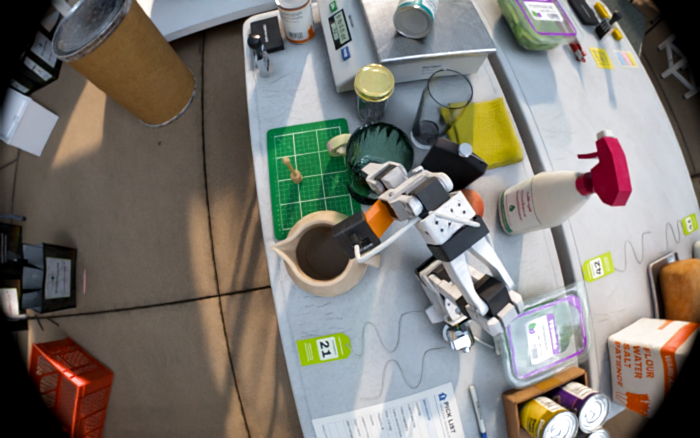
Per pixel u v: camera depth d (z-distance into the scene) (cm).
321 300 52.1
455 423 47.0
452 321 44.6
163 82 118.8
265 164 57.6
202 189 133.1
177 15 129.7
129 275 124.0
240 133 139.1
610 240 54.2
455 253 27.3
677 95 150.3
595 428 35.4
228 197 132.3
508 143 56.3
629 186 27.4
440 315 49.5
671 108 147.3
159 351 116.7
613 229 54.7
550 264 53.3
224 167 135.4
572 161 58.0
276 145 58.1
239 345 118.3
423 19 46.4
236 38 152.2
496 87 61.7
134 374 113.7
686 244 53.7
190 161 136.1
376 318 51.5
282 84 61.5
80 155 137.8
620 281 52.2
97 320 118.7
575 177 35.1
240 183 133.7
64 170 135.9
